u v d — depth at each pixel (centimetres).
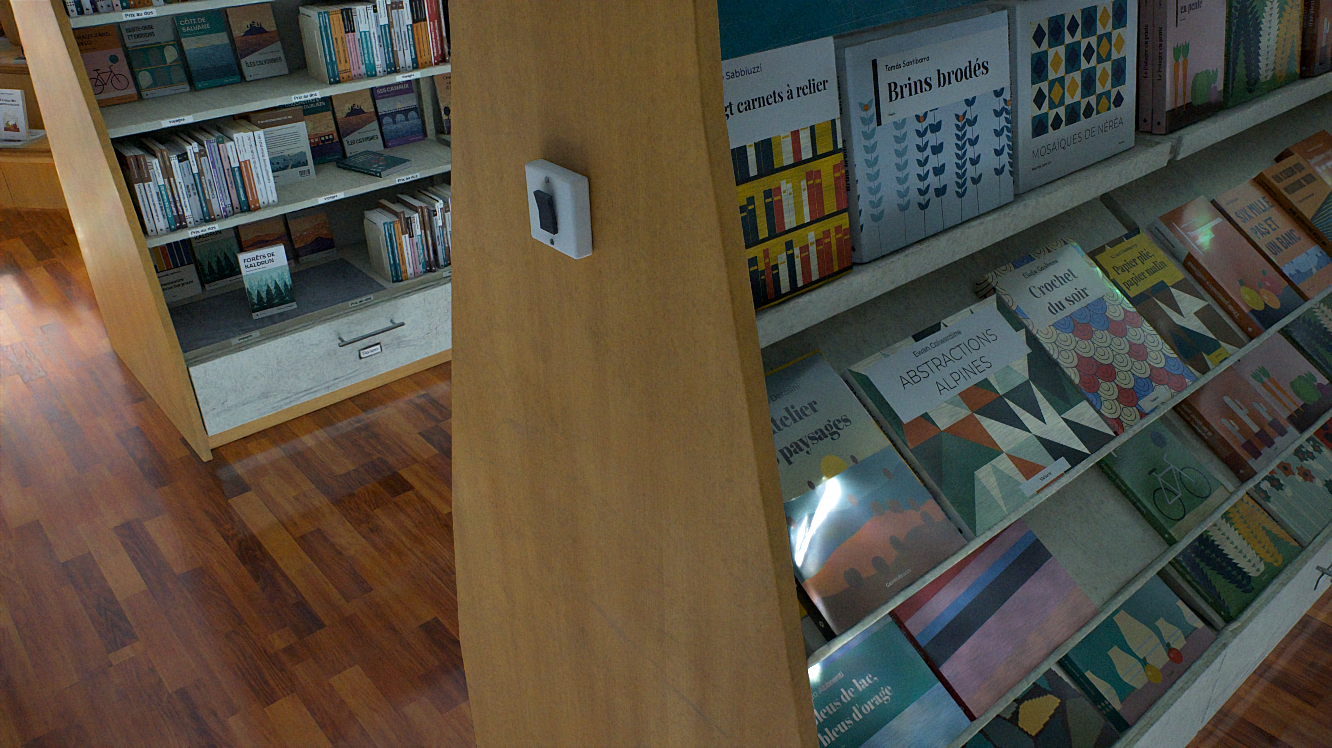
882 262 116.1
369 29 281.8
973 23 123.2
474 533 151.1
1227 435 168.6
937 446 119.6
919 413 121.4
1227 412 172.1
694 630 110.4
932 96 120.8
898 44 115.4
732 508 97.0
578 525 123.6
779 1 85.4
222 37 278.8
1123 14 144.9
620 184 93.3
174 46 272.2
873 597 104.1
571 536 126.1
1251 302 159.4
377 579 236.0
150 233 260.3
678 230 89.0
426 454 279.7
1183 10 155.7
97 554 245.4
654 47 83.3
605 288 101.2
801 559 103.6
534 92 99.2
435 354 320.6
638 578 116.3
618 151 91.9
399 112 319.7
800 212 109.5
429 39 294.0
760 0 84.0
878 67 114.0
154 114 258.0
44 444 287.1
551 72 95.8
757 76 102.0
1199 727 186.0
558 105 96.8
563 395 115.4
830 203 112.2
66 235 421.9
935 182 124.1
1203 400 171.9
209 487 268.2
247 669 212.6
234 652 216.8
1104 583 146.3
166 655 216.4
